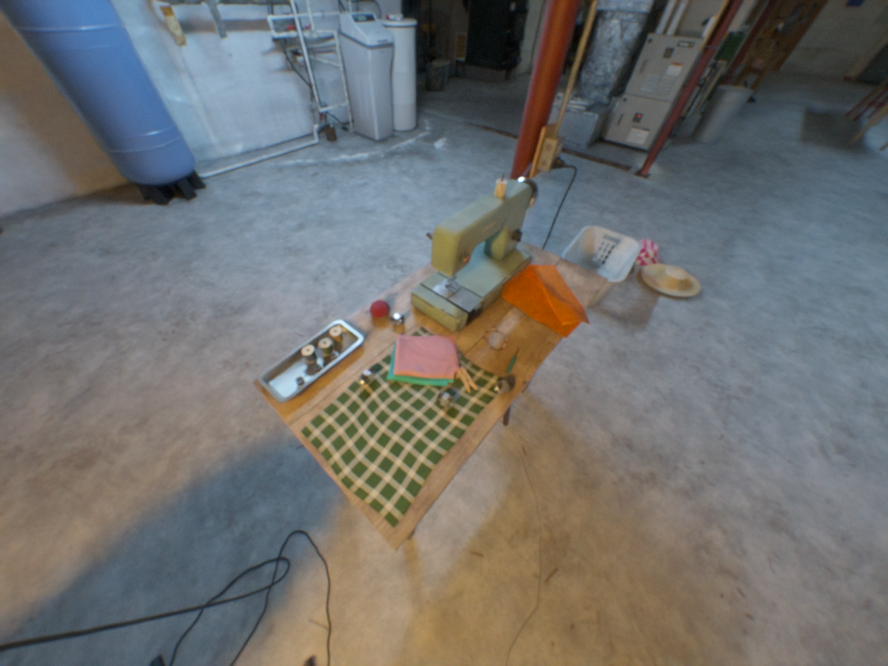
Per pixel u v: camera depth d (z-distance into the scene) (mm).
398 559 1105
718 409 1519
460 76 6483
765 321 1924
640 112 3562
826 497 1266
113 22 2005
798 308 2007
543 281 953
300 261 2231
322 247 2350
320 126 3648
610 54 3552
